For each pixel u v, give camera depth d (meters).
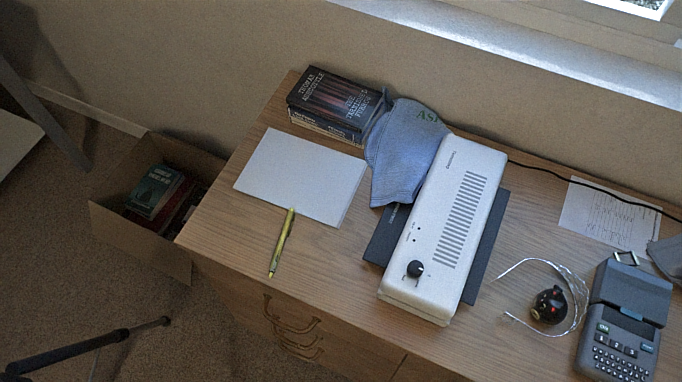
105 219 1.538
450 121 1.079
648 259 0.904
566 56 0.873
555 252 0.912
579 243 0.921
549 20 0.879
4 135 1.739
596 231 0.933
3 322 1.590
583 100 0.877
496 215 0.918
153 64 1.444
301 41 1.077
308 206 0.958
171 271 1.528
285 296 0.891
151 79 1.527
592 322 0.812
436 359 0.819
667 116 0.829
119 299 1.625
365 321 0.851
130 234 1.521
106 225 1.552
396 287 0.801
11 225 1.762
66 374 1.510
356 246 0.920
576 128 0.938
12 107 2.030
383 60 1.015
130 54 1.455
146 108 1.720
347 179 0.988
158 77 1.496
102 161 1.896
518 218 0.947
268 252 0.915
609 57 0.872
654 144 0.889
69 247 1.719
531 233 0.932
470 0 0.915
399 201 0.919
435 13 0.930
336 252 0.915
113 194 1.630
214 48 1.242
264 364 1.521
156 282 1.654
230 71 1.297
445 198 0.882
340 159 1.012
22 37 1.685
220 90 1.399
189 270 1.484
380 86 1.085
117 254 1.705
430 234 0.847
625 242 0.921
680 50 0.820
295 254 0.913
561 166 1.006
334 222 0.941
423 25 0.914
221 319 1.591
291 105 1.032
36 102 1.522
